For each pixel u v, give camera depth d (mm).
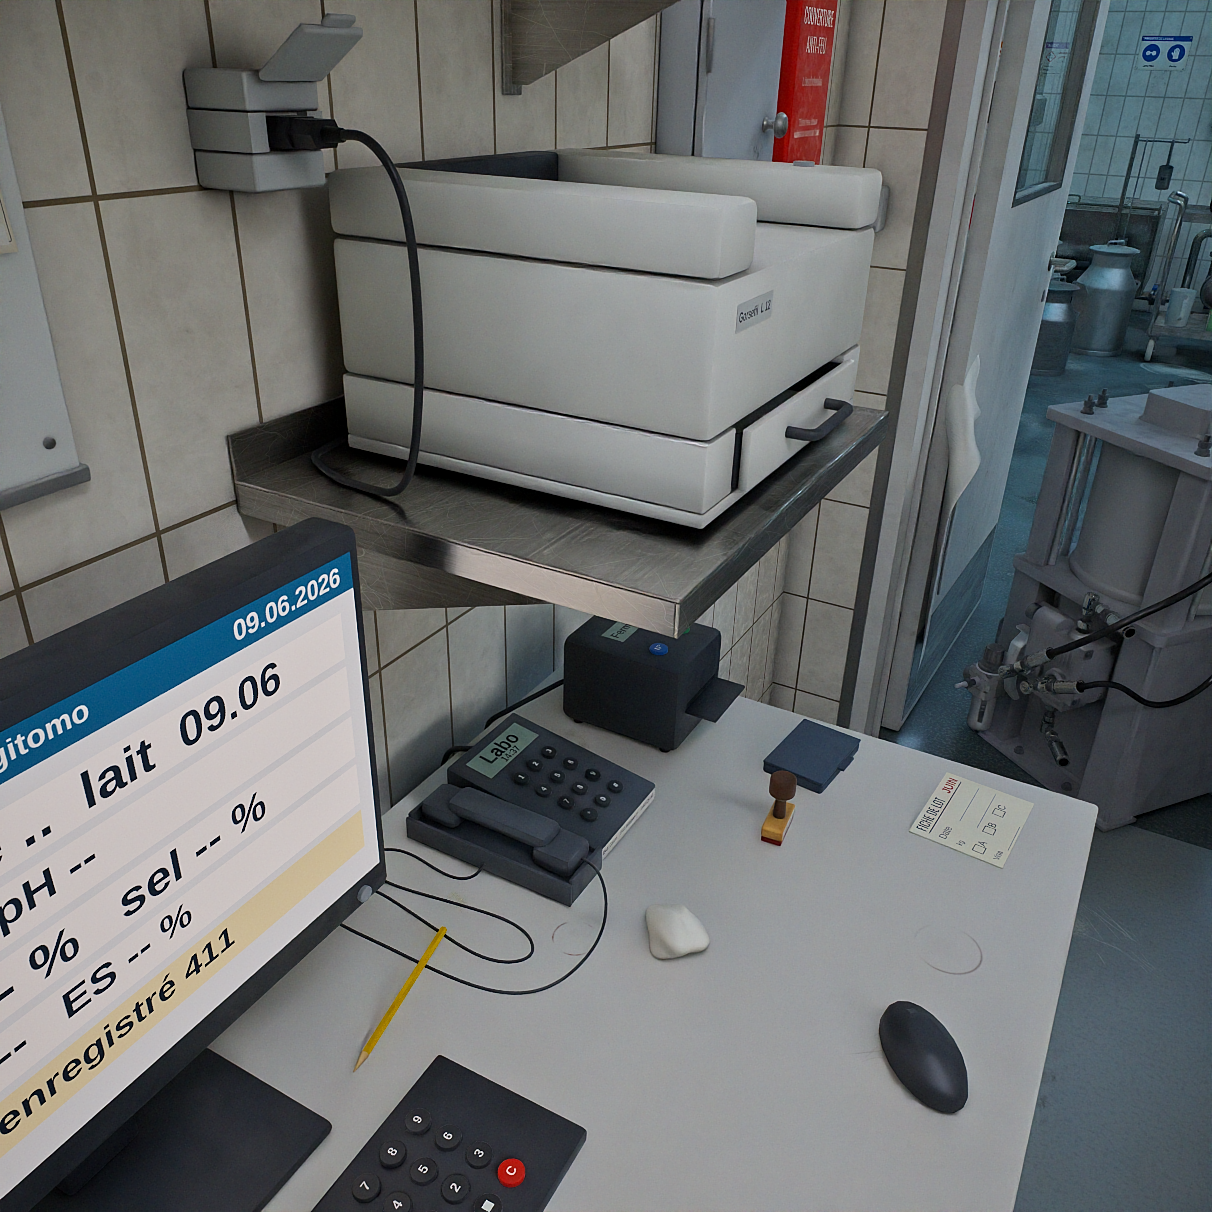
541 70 1050
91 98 690
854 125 1968
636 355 755
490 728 1278
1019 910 1022
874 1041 878
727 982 932
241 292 837
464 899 1016
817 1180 767
